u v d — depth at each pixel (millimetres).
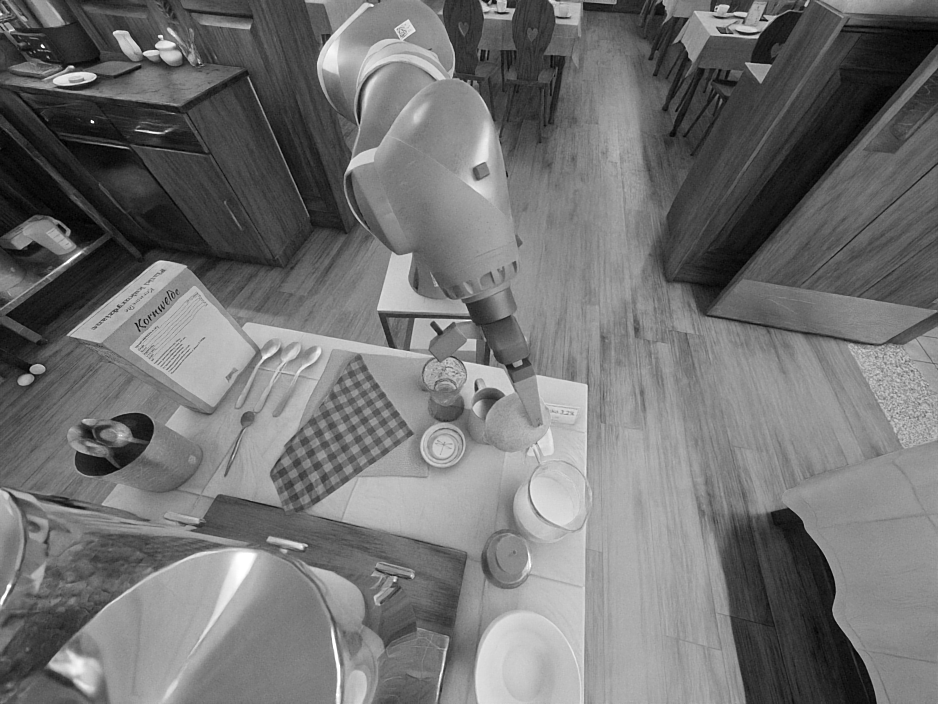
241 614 146
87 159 1688
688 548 1290
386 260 2199
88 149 1637
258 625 145
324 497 670
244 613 147
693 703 1051
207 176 1621
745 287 1762
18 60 1544
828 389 1710
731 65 2809
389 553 605
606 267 2207
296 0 1574
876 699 883
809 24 1300
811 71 1265
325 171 1994
